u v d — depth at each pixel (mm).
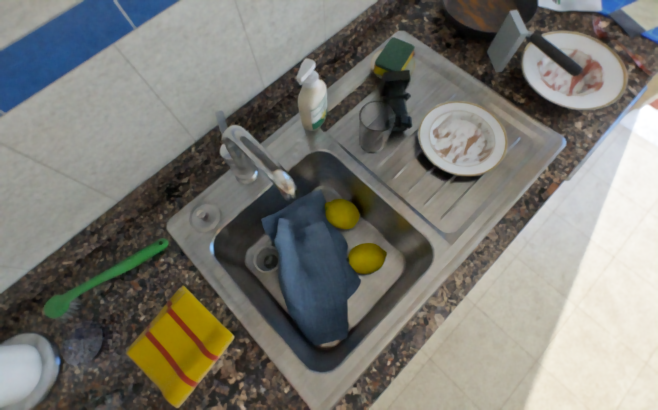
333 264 755
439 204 636
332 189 836
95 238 612
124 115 498
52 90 402
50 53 373
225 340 546
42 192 488
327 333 699
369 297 739
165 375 539
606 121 680
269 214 751
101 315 587
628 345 1321
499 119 698
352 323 721
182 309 577
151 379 542
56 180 491
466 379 1305
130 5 398
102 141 501
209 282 596
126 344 568
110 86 451
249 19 542
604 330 1345
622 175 1582
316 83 589
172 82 519
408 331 554
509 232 606
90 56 405
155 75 489
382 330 554
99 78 433
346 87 739
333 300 724
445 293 573
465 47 768
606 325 1351
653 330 1336
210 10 480
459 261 588
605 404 1254
